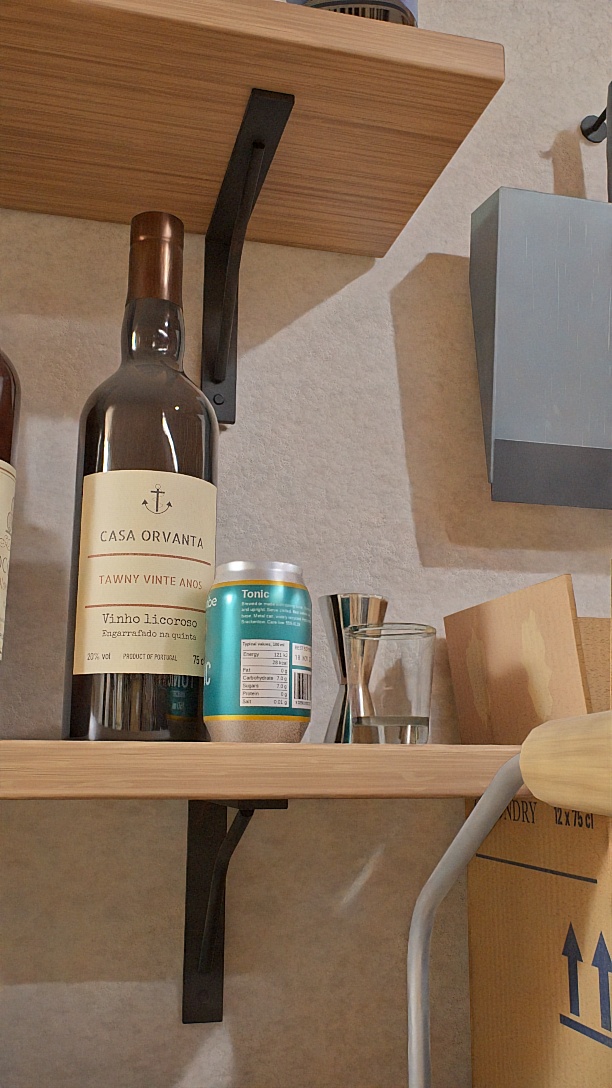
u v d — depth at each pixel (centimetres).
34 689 62.9
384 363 73.6
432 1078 64.1
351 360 73.0
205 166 62.9
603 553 74.9
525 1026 55.9
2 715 62.1
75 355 68.0
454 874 29.3
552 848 54.2
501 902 59.7
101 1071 59.2
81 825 61.9
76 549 53.4
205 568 53.7
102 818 62.3
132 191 65.7
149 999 60.8
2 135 59.9
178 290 58.3
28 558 64.5
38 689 63.0
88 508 53.0
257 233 70.9
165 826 63.1
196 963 61.0
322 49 52.5
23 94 56.2
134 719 49.9
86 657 51.1
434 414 73.8
